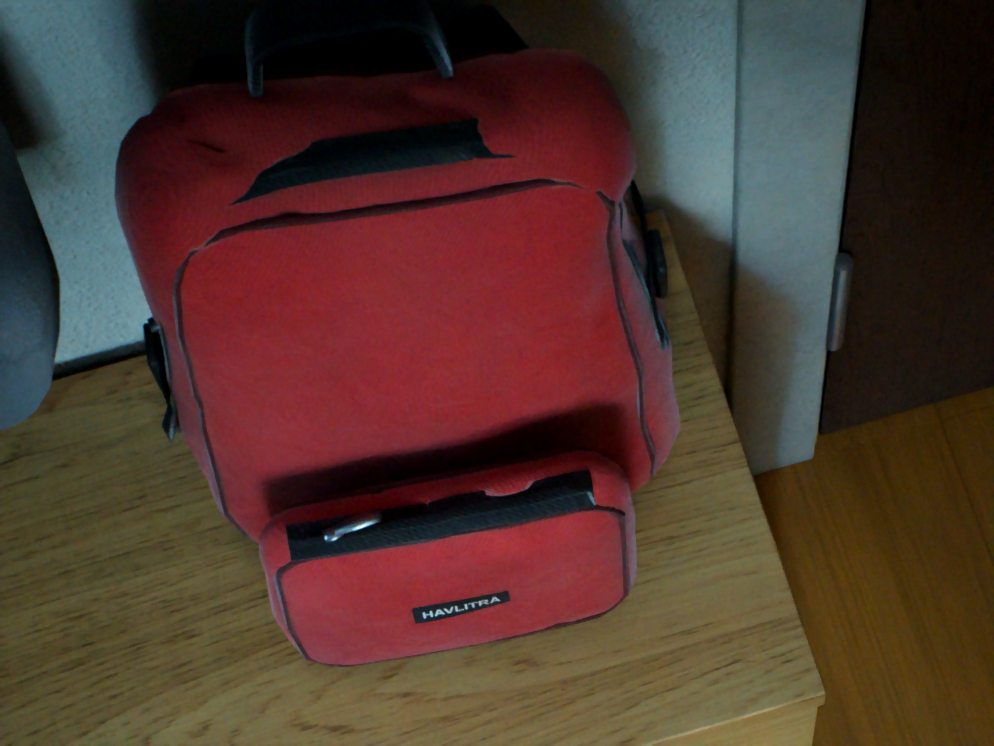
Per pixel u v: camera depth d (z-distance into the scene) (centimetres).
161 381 120.4
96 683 139.3
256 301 108.4
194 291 108.6
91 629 140.3
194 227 105.3
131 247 109.1
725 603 138.7
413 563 121.8
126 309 143.0
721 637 138.0
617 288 115.8
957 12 138.3
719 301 163.8
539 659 138.2
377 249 107.1
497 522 119.8
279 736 137.7
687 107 139.6
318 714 138.0
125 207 107.6
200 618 140.2
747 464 141.3
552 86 105.2
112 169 129.1
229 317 109.8
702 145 144.0
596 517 121.3
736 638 138.0
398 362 114.6
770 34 132.4
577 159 105.6
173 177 104.9
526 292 111.5
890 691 184.7
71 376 145.5
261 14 101.7
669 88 137.2
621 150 107.1
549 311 113.8
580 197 106.9
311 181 104.3
